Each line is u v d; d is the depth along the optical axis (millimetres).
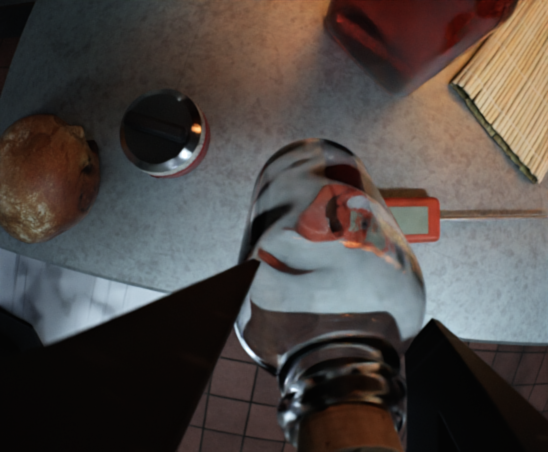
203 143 267
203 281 51
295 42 290
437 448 51
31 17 283
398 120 293
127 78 288
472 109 291
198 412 1288
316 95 291
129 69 288
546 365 1317
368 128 293
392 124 293
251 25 289
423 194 296
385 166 294
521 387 1316
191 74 289
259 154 292
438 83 293
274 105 291
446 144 295
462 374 53
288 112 291
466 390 51
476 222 297
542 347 1313
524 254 299
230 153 291
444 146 295
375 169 294
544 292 301
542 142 287
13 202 230
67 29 284
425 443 55
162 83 289
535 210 298
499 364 1309
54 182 239
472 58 286
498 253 299
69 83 286
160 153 253
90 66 286
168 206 292
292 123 292
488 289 299
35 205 236
